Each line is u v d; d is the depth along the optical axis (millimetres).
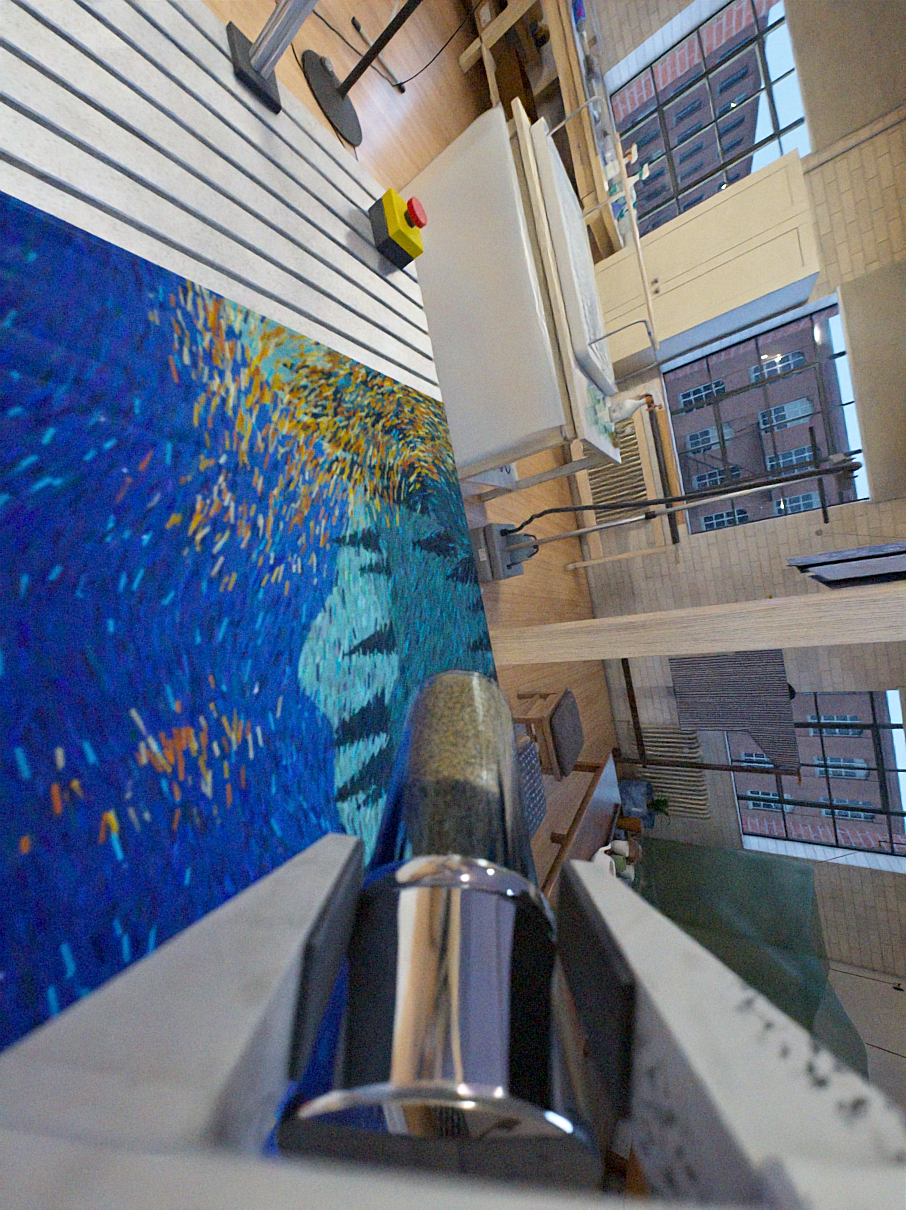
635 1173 1889
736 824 3661
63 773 271
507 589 2498
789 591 3198
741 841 3659
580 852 1689
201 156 422
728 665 3159
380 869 85
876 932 3217
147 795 308
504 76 3151
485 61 3082
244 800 366
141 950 290
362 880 87
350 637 498
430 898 76
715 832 3768
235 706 372
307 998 54
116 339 334
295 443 471
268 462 438
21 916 245
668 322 3016
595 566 3990
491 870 82
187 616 350
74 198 322
